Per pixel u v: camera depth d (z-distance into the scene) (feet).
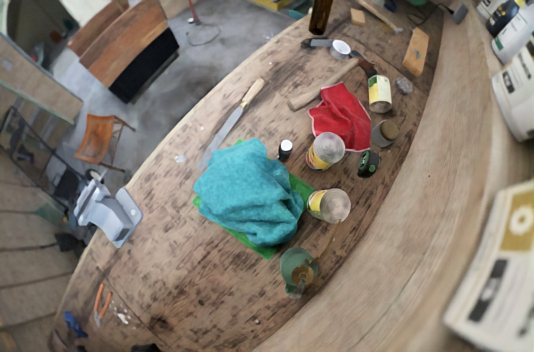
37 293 1.415
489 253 0.182
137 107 5.275
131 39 3.746
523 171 0.262
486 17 0.559
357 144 1.734
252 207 1.460
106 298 1.260
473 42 1.116
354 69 2.007
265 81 1.950
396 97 1.906
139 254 1.454
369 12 2.401
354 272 1.197
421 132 1.689
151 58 4.750
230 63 5.631
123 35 3.456
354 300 0.929
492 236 0.199
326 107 1.724
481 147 0.342
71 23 7.587
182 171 1.690
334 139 1.418
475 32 0.550
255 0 6.032
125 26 3.337
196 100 5.264
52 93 3.856
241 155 1.499
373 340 0.532
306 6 5.961
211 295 1.368
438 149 1.195
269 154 1.728
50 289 1.928
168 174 1.682
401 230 1.066
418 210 1.028
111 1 3.609
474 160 0.706
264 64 2.018
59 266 2.821
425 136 1.549
